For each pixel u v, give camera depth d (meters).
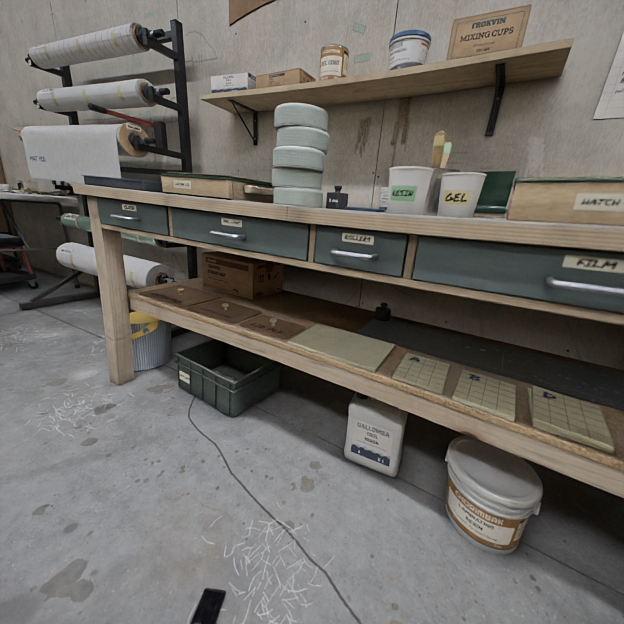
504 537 0.853
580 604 0.791
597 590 0.824
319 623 0.707
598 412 0.757
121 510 0.913
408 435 1.270
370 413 1.040
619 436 0.714
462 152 1.225
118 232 1.321
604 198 0.529
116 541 0.838
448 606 0.756
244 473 1.042
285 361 1.028
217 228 0.953
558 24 1.043
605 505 1.062
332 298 1.641
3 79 2.799
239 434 1.204
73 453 1.092
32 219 3.106
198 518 0.898
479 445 0.982
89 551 0.815
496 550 0.871
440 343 1.112
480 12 1.129
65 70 2.184
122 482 0.995
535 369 0.981
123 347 1.436
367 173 1.419
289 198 0.891
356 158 1.431
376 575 0.799
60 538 0.842
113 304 1.360
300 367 1.001
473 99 1.180
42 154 1.948
